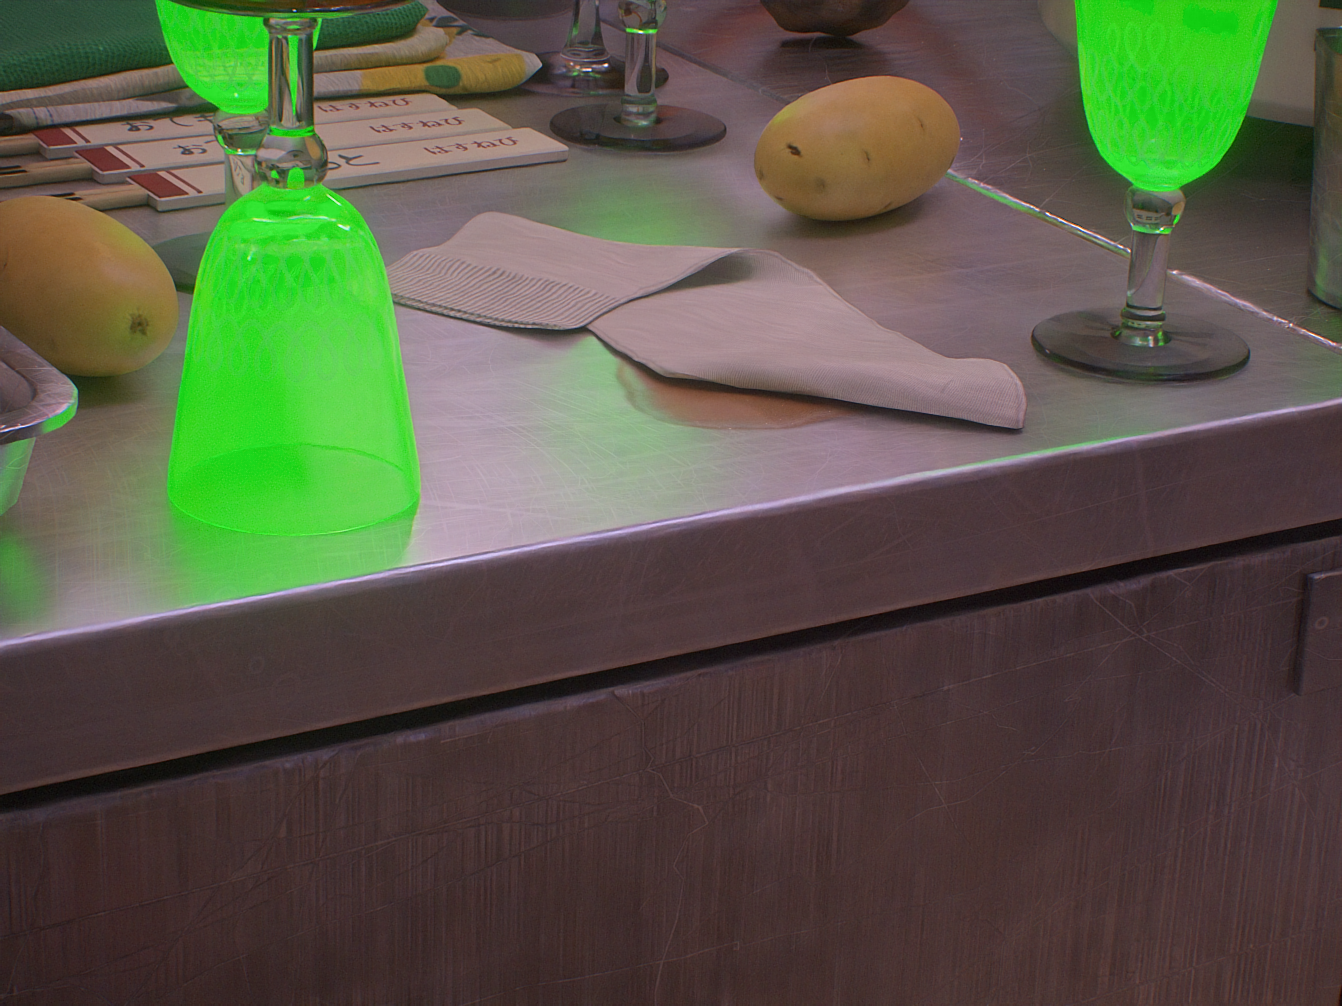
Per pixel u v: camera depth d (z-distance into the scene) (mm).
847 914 870
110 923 746
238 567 748
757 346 908
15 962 736
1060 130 1173
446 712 782
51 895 734
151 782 740
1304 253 1033
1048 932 914
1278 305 978
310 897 773
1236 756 929
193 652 727
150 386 866
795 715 834
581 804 807
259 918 767
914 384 862
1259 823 945
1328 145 963
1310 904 971
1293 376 913
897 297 970
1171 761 916
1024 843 896
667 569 791
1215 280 1000
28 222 860
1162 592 889
